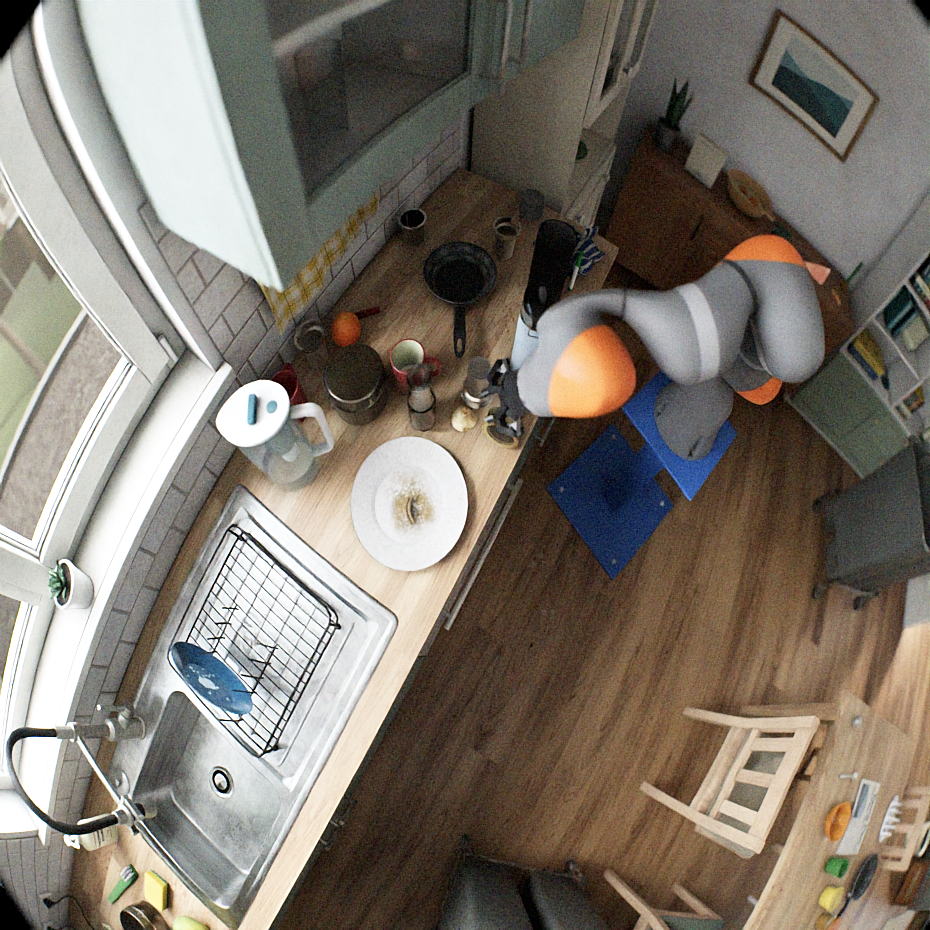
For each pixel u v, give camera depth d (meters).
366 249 1.089
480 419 1.008
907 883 0.892
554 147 1.123
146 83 0.217
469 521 0.933
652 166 1.620
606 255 1.215
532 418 1.019
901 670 1.691
